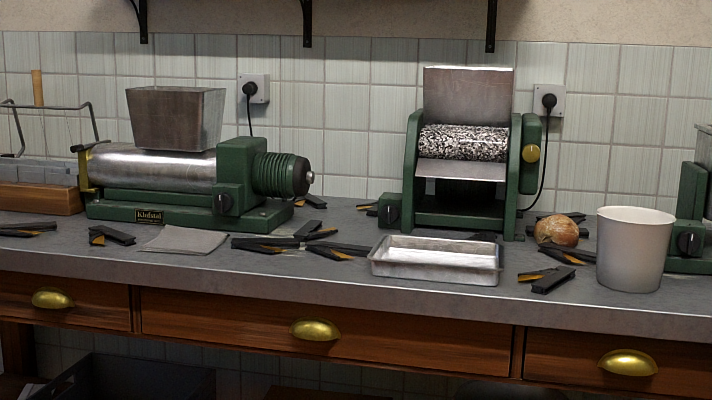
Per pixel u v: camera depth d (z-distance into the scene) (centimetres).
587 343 122.8
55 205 168.3
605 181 183.1
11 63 213.6
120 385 203.2
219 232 152.0
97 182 169.6
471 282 126.7
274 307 134.5
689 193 142.6
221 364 219.6
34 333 232.9
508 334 125.6
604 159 182.0
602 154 181.8
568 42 178.0
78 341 229.6
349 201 192.8
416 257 142.2
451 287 125.8
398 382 207.8
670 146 177.8
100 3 203.1
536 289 123.3
